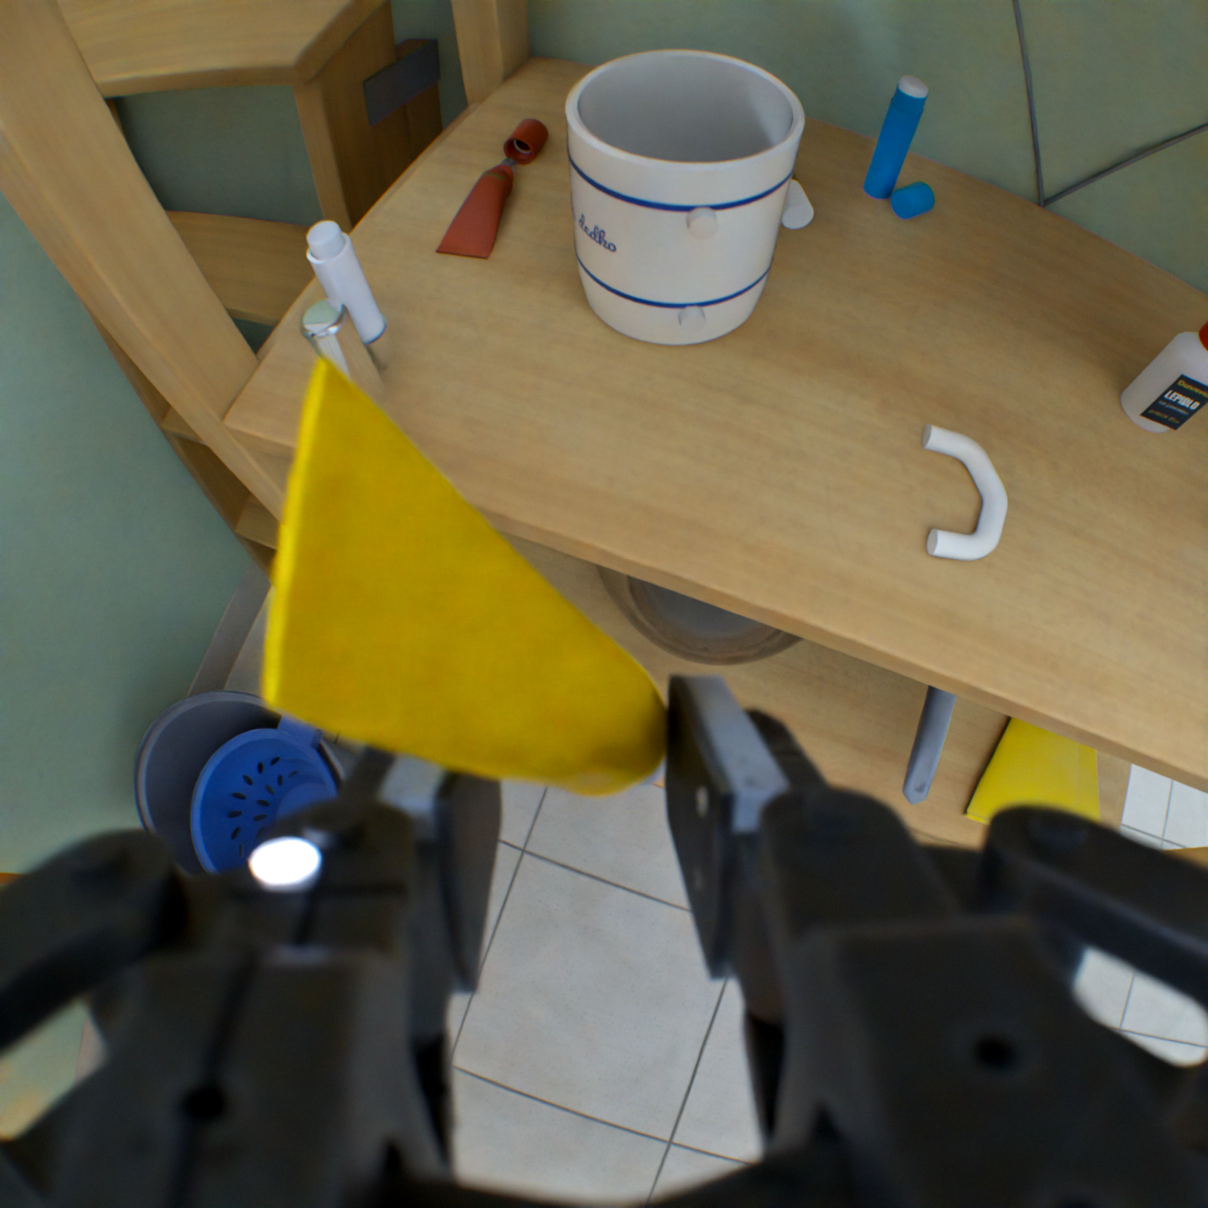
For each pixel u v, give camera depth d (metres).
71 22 0.220
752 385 0.276
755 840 0.063
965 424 0.285
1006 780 0.600
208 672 0.916
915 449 0.278
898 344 0.292
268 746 0.731
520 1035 0.910
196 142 0.417
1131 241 0.336
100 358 0.530
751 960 0.059
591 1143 0.882
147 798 0.705
